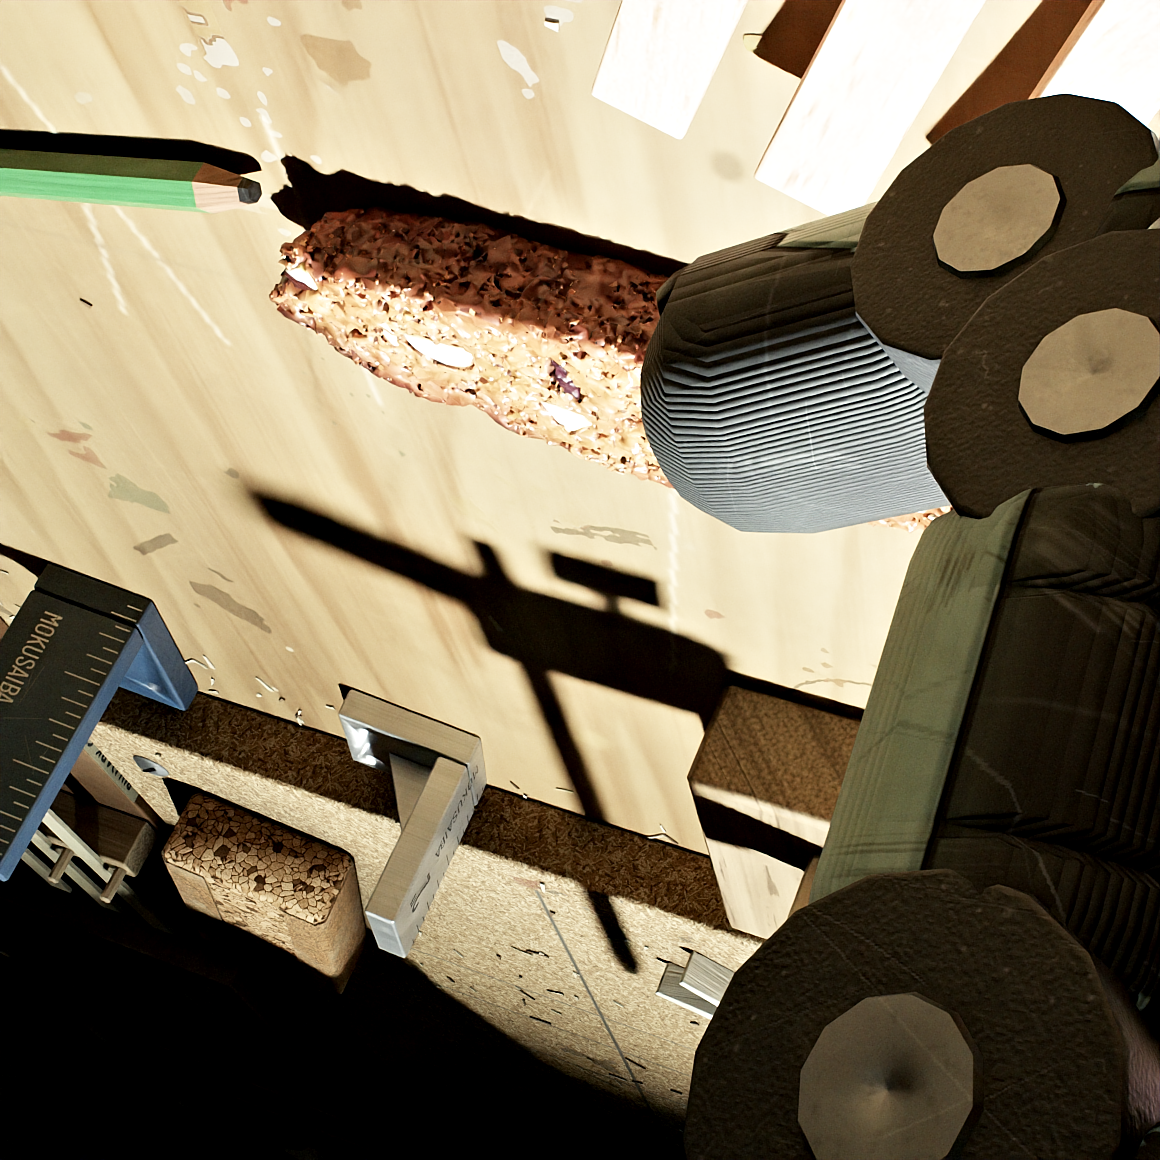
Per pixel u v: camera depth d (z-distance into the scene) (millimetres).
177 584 442
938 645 101
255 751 495
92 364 357
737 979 96
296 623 434
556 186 252
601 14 220
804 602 326
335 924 528
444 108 247
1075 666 95
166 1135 2462
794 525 152
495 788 480
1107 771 92
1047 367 106
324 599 414
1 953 885
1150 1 177
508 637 391
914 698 100
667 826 454
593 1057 622
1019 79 203
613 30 202
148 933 723
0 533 461
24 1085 1101
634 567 340
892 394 139
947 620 102
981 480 105
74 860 743
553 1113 739
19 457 412
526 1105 748
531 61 232
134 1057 1016
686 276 154
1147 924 89
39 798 435
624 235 255
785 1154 90
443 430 324
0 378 379
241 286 308
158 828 628
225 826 518
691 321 149
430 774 446
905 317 135
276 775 491
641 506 319
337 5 237
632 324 254
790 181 209
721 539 318
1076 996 85
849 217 148
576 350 255
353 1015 727
